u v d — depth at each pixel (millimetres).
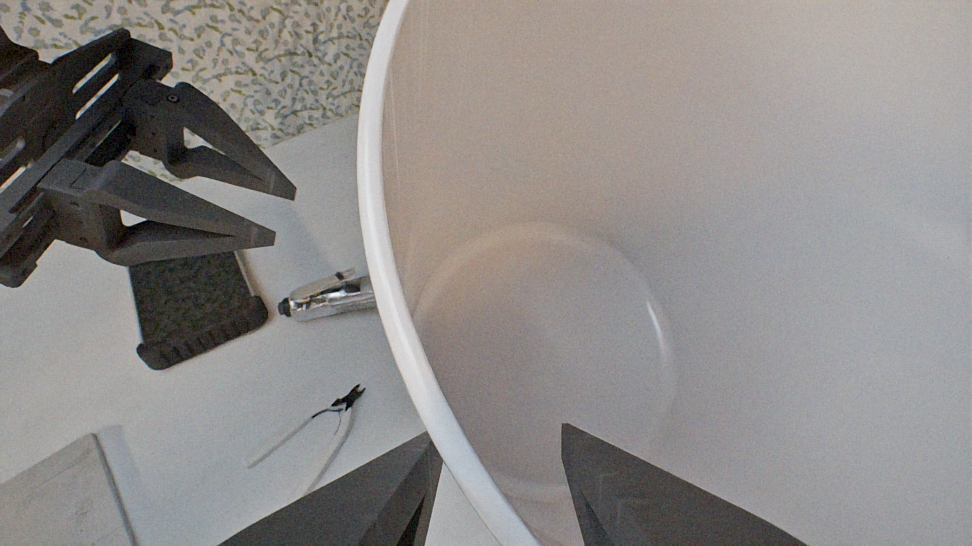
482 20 211
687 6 266
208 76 813
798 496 276
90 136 245
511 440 451
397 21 135
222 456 537
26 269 225
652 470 93
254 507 501
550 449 453
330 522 77
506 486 434
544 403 465
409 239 280
